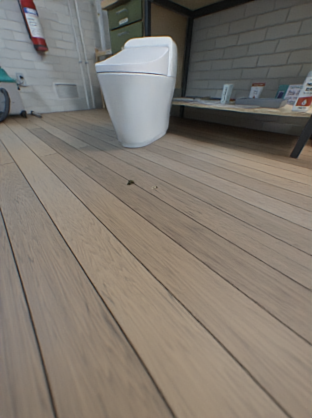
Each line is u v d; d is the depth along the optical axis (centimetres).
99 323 29.9
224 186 70.5
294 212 56.7
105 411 22.2
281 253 42.8
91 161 91.3
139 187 69.0
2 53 190.2
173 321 30.3
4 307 32.0
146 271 38.4
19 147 109.7
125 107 88.3
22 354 26.6
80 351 26.8
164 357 26.3
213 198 63.0
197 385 24.0
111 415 21.9
